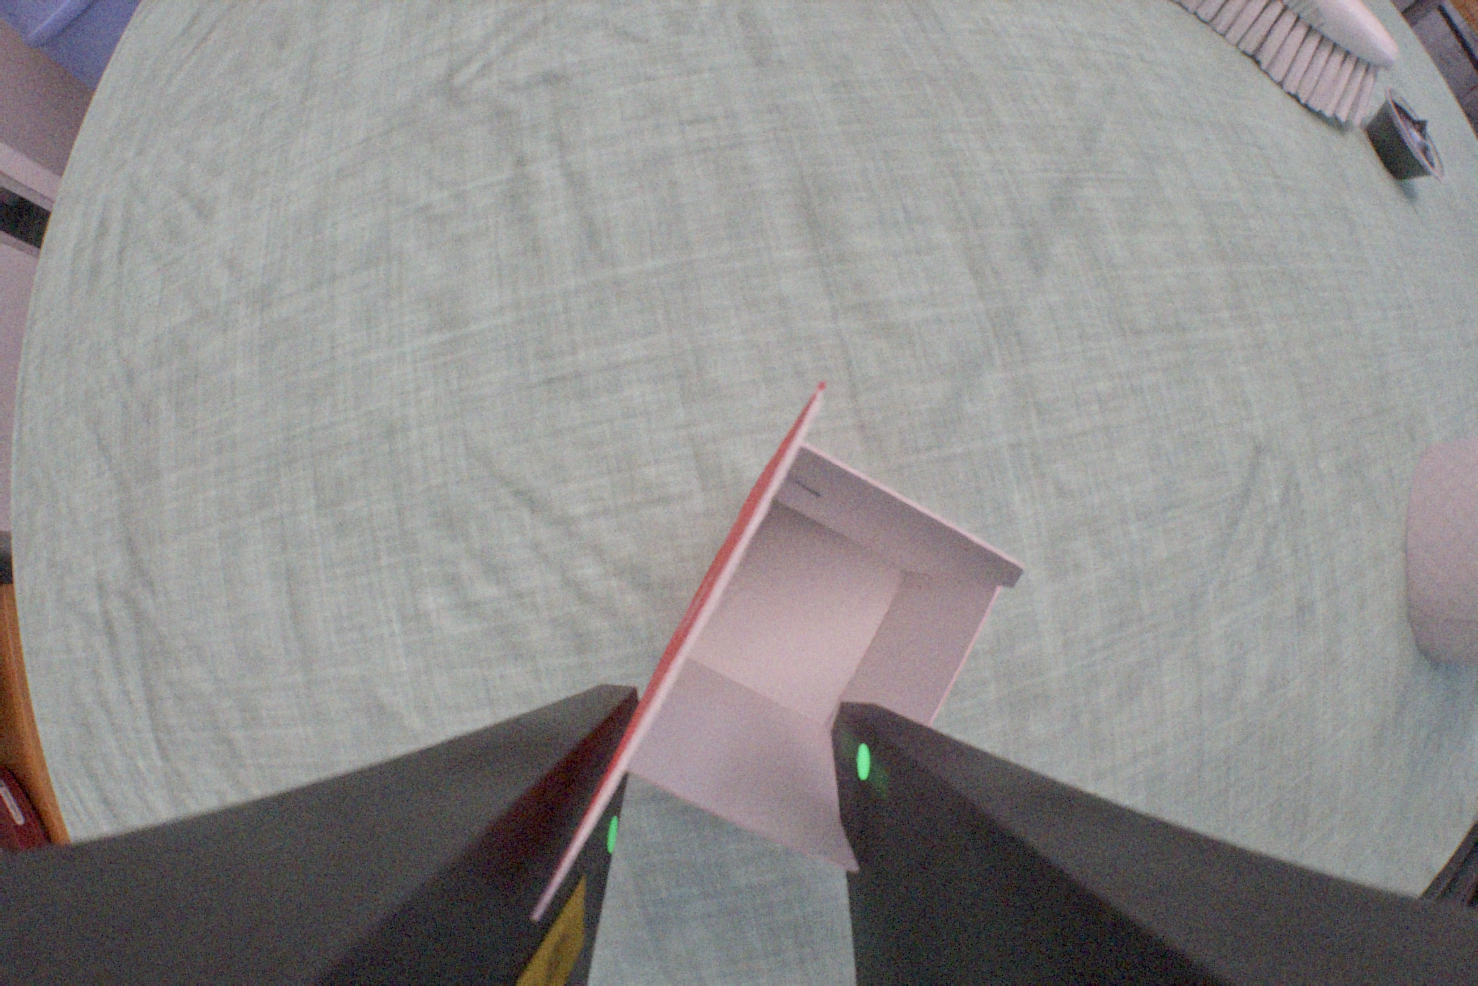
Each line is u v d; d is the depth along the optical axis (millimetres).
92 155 157
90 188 154
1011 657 138
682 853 133
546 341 145
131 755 131
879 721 72
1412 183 163
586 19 157
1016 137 153
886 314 146
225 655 136
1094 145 154
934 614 110
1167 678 138
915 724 70
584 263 147
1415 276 155
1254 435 145
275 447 142
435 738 135
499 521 141
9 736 416
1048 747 136
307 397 144
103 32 249
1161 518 142
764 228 149
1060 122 154
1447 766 130
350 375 144
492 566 140
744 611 138
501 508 141
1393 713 135
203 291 147
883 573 139
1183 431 144
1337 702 136
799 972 129
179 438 142
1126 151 154
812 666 137
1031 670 138
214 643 137
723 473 142
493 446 143
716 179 150
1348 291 152
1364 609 139
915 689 100
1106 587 140
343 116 154
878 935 51
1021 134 153
